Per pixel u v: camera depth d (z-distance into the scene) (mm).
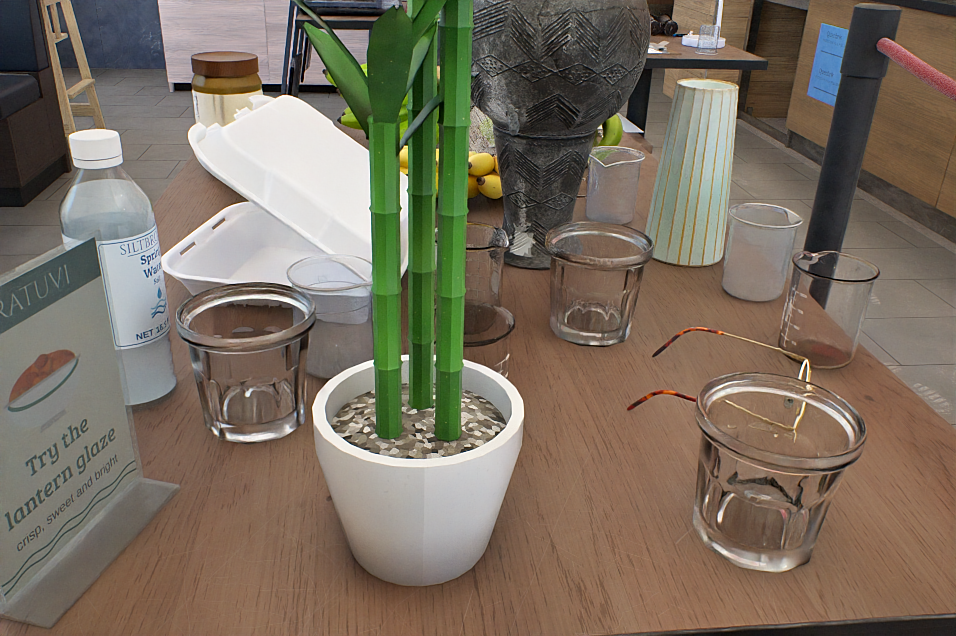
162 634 457
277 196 742
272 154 760
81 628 459
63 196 3466
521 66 802
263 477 585
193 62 1167
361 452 446
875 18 1322
